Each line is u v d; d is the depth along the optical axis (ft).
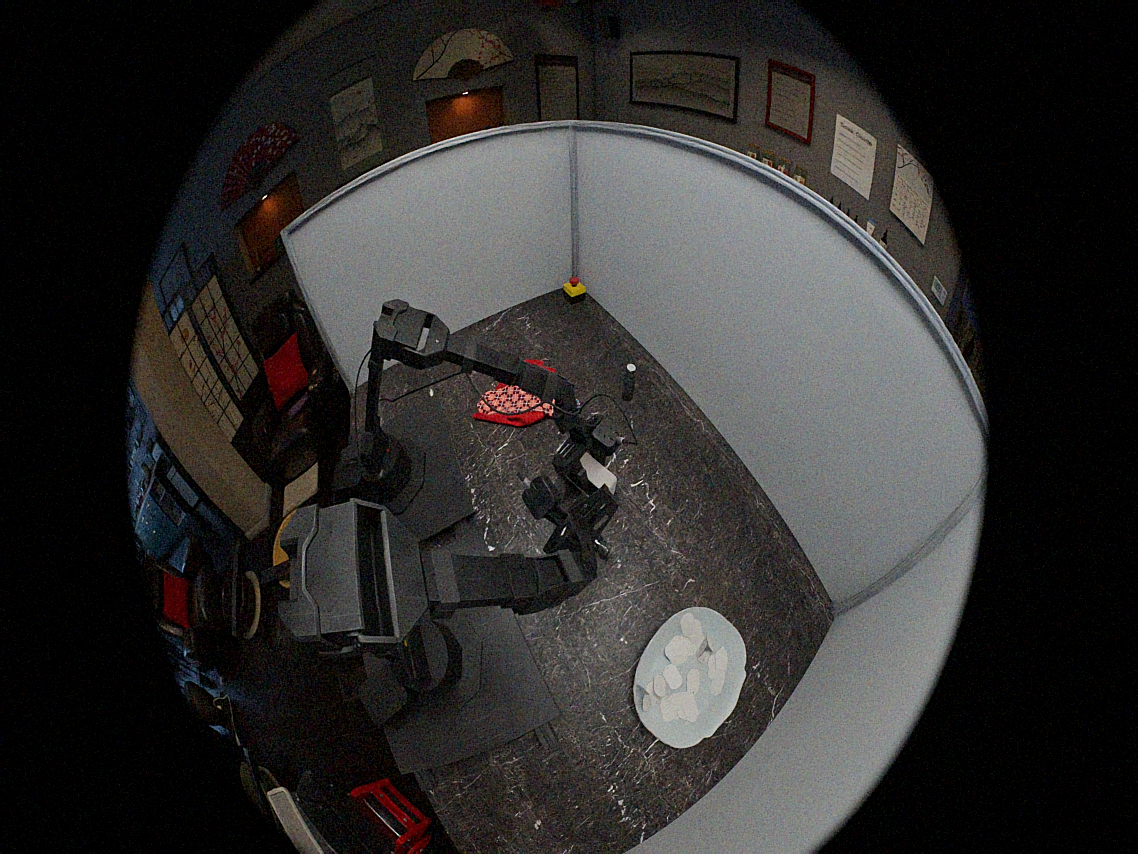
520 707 1.400
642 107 5.833
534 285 3.767
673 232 2.150
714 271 1.945
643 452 2.485
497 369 1.644
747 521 2.058
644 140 1.877
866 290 0.830
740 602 1.722
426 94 4.803
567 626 1.780
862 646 0.798
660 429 2.606
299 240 1.761
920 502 0.643
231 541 4.143
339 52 2.173
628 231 2.658
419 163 2.084
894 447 0.862
